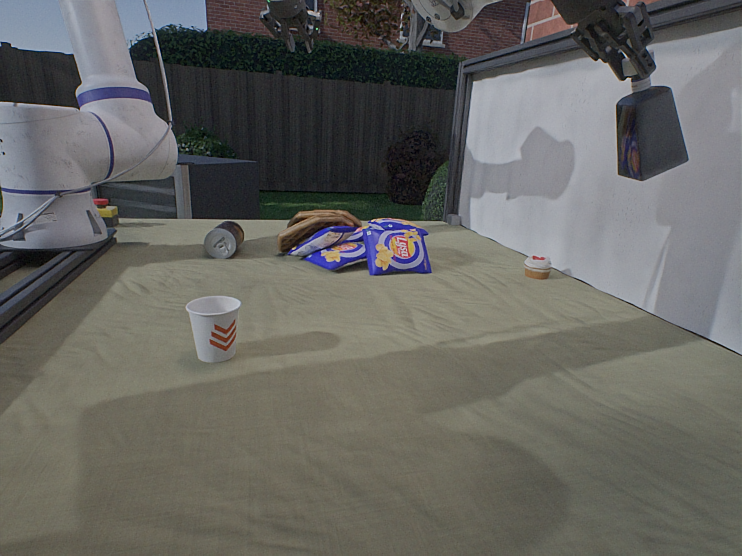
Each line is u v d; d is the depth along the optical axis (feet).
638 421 1.869
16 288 2.518
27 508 1.299
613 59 2.286
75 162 3.277
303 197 24.026
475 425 1.774
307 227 3.696
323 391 1.942
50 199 3.187
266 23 3.263
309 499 1.375
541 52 3.933
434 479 1.483
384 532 1.278
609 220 3.431
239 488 1.402
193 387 1.918
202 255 3.832
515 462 1.585
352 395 1.925
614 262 3.396
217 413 1.755
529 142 4.376
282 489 1.407
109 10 3.588
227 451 1.556
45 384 1.886
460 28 1.901
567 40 3.660
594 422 1.842
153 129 3.738
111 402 1.789
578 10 2.051
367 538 1.256
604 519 1.371
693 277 2.804
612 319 2.949
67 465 1.461
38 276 2.747
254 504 1.346
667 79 2.950
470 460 1.580
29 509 1.296
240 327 2.510
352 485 1.438
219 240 3.723
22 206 3.164
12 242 3.183
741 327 2.554
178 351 2.211
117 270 3.330
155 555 1.177
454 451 1.620
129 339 2.304
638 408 1.961
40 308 2.581
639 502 1.446
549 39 3.828
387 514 1.338
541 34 5.353
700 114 2.747
